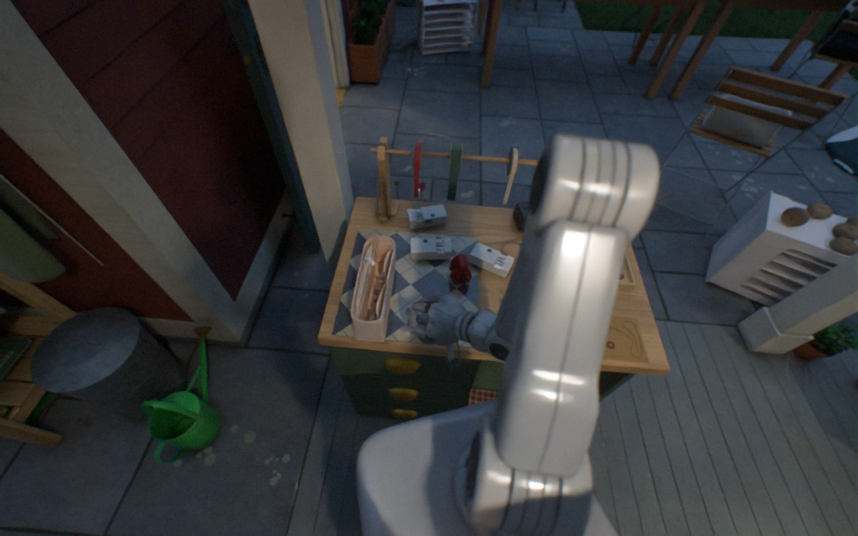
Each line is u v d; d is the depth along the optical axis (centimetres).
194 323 153.5
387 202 100.7
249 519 132.1
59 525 130.4
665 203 232.4
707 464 146.3
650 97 303.3
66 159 86.1
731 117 188.2
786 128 282.9
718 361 171.5
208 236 137.8
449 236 104.3
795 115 293.4
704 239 214.3
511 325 58.4
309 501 135.7
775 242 165.9
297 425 150.9
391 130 270.5
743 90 166.7
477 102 295.2
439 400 121.8
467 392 118.5
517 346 37.6
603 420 154.9
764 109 170.3
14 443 145.1
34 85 75.5
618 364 83.6
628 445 149.5
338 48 278.8
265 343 171.4
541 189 34.2
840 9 249.9
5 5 69.8
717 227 221.3
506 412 35.9
